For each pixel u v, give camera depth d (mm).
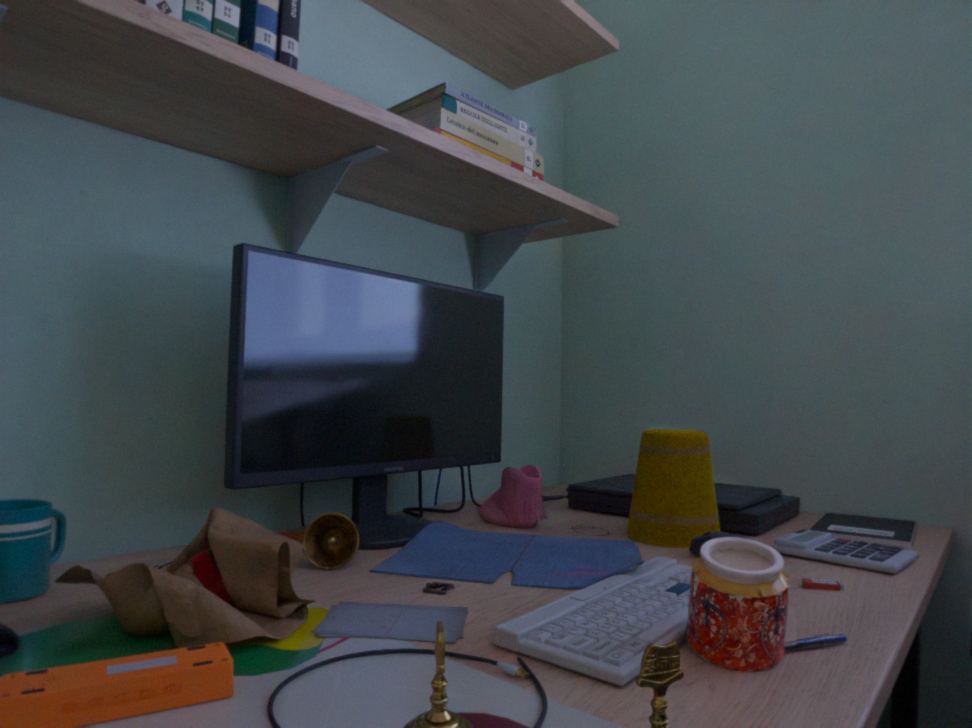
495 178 1063
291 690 467
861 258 1243
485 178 1064
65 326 823
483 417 1161
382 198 1184
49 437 806
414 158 978
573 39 1331
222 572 599
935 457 1144
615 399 1597
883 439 1203
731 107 1432
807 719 434
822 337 1286
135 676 421
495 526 1092
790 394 1322
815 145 1309
